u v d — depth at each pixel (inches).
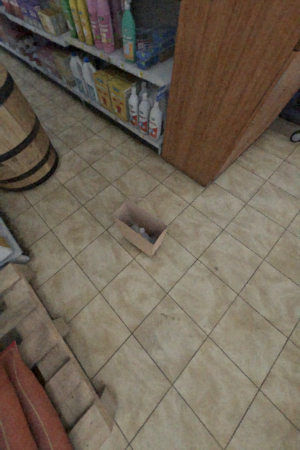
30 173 43.54
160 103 40.79
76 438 22.30
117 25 37.47
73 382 24.81
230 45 21.87
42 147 43.11
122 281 35.93
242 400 27.01
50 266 38.20
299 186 43.73
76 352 30.96
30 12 51.49
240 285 34.32
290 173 45.67
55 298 35.19
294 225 39.23
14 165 39.05
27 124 36.94
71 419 23.73
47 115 63.25
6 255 33.70
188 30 24.08
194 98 30.33
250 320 31.63
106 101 51.14
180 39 25.59
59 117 62.30
